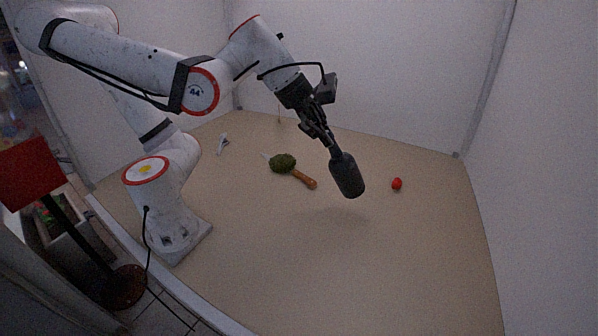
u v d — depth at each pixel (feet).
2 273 1.200
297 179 2.569
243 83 4.362
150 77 0.935
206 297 1.348
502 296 1.186
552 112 1.116
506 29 1.881
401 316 1.232
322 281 1.498
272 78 1.298
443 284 1.395
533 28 1.381
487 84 2.318
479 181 2.244
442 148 3.164
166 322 2.968
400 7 2.452
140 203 1.323
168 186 1.424
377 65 3.039
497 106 2.077
